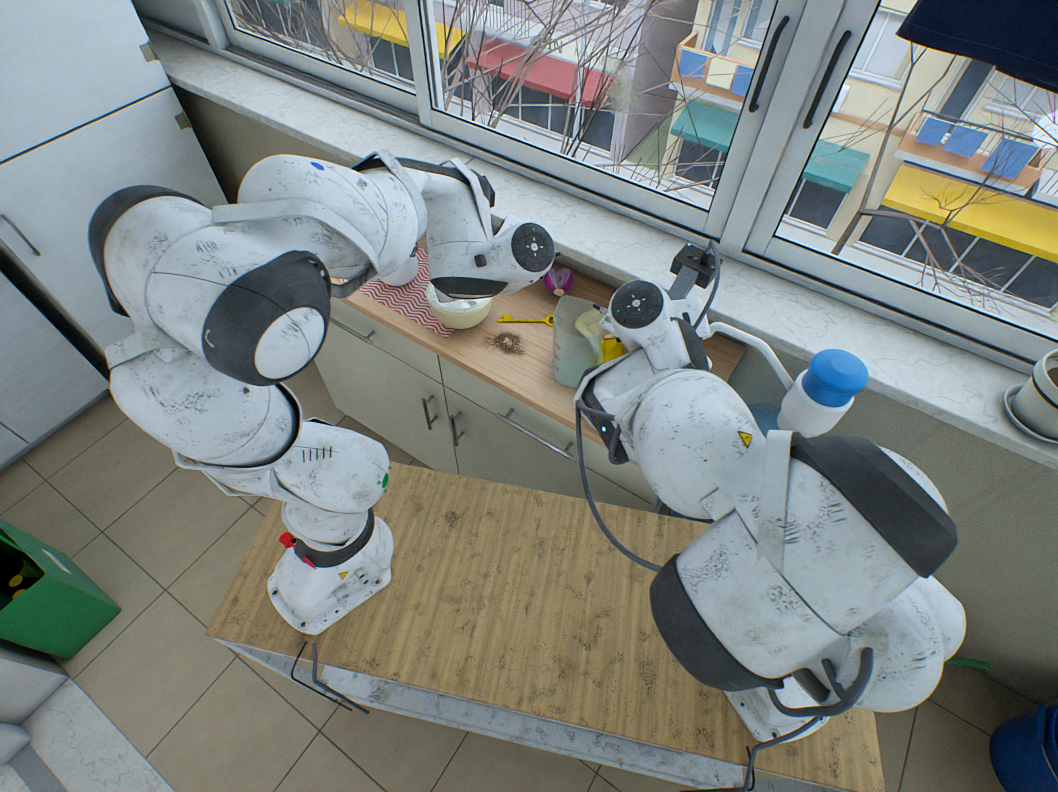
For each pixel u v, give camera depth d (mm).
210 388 490
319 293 464
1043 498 1110
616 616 953
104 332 1895
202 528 1834
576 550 1021
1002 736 1455
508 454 1454
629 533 1041
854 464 369
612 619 950
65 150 1570
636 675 899
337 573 903
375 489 714
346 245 522
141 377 466
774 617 368
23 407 1859
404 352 1392
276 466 695
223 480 702
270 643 922
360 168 626
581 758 1359
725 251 1221
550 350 1257
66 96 1517
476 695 880
